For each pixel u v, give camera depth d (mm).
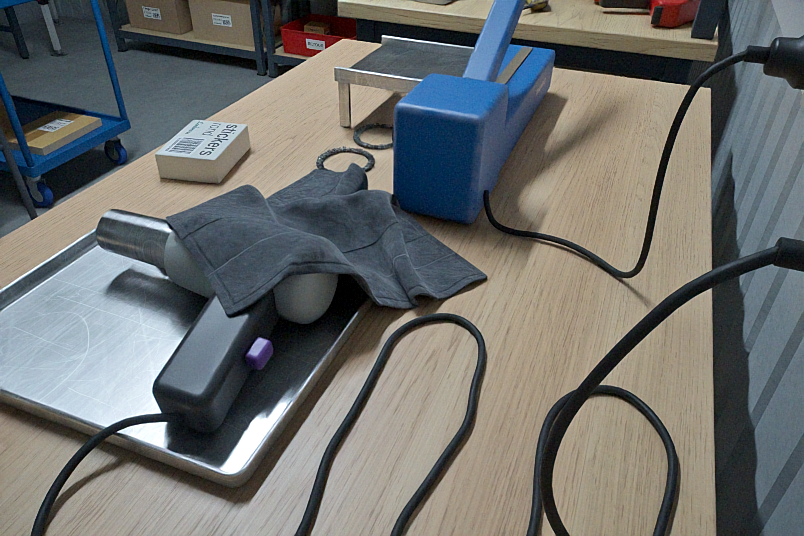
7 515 370
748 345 626
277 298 467
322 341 491
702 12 1044
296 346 486
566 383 465
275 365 469
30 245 596
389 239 566
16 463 399
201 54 3805
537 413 440
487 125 581
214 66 3634
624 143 814
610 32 1093
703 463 410
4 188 2421
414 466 402
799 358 486
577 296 550
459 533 366
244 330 433
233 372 418
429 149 599
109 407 433
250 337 436
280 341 490
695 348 499
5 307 516
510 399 450
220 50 3537
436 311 529
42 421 426
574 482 395
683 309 539
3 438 415
